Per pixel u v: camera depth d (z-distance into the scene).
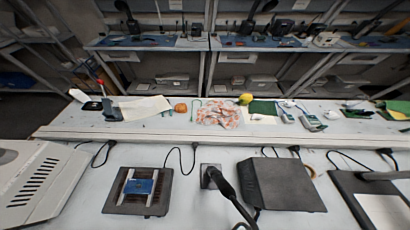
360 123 0.554
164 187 0.347
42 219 0.307
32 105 1.959
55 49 1.619
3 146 0.302
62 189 0.351
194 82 1.985
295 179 0.298
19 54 1.775
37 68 1.992
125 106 0.608
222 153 0.468
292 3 1.160
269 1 0.929
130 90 1.862
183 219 0.344
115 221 0.342
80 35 1.511
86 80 1.862
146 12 1.283
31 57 1.813
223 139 0.450
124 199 0.328
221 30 1.410
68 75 2.104
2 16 1.321
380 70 1.808
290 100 0.655
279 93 1.795
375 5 1.152
